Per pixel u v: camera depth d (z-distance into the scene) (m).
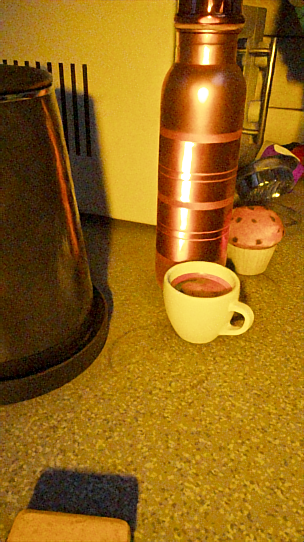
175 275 0.403
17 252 0.296
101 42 0.496
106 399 0.340
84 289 0.361
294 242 0.582
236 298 0.373
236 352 0.390
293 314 0.441
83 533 0.224
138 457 0.296
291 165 0.604
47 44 0.519
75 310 0.350
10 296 0.305
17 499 0.269
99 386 0.351
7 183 0.276
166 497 0.272
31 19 0.511
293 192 0.747
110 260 0.530
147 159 0.545
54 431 0.313
